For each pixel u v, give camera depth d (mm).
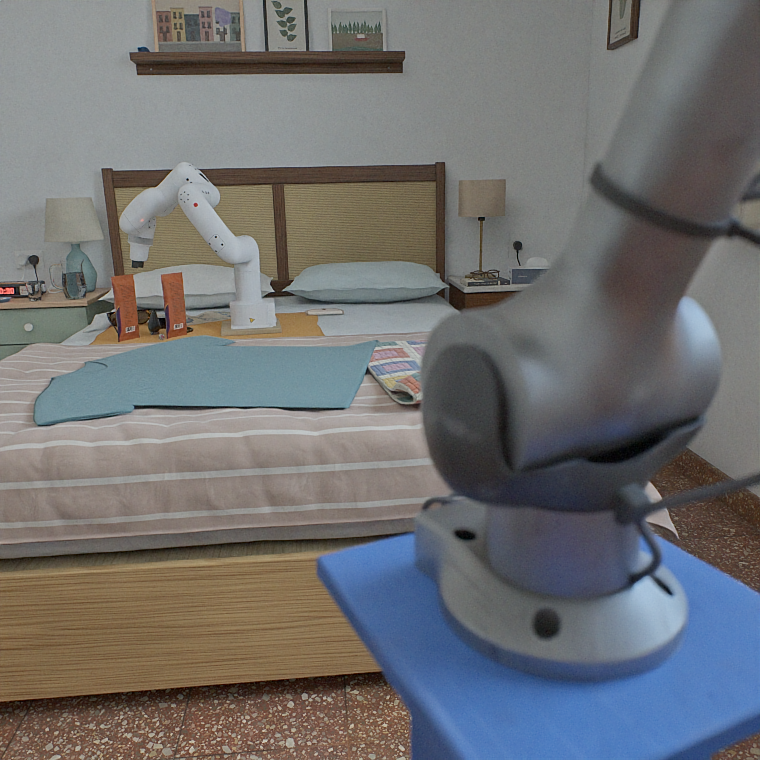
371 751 1190
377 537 1316
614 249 222
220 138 2886
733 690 248
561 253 247
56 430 1197
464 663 265
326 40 2823
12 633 1218
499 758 221
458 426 240
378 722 1255
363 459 1194
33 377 1608
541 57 2920
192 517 1183
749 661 263
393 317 2382
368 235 3007
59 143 2832
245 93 2848
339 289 2573
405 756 1178
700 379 269
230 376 1530
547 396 227
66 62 2754
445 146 2981
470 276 2969
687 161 199
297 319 2352
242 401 1349
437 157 2991
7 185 2857
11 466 1143
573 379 233
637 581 273
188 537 1231
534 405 225
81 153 2851
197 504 1178
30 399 1424
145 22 2742
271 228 2960
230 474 1175
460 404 240
